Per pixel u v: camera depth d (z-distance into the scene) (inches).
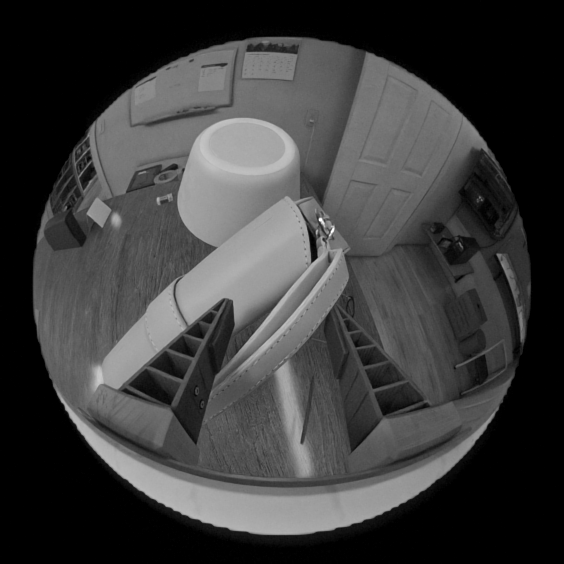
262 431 13.84
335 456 13.09
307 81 29.85
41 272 16.12
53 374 10.19
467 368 52.27
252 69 25.19
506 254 37.73
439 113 22.33
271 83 29.66
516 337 31.98
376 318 58.84
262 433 13.75
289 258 4.14
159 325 4.38
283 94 32.67
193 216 9.68
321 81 29.86
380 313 59.87
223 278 4.29
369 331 19.25
